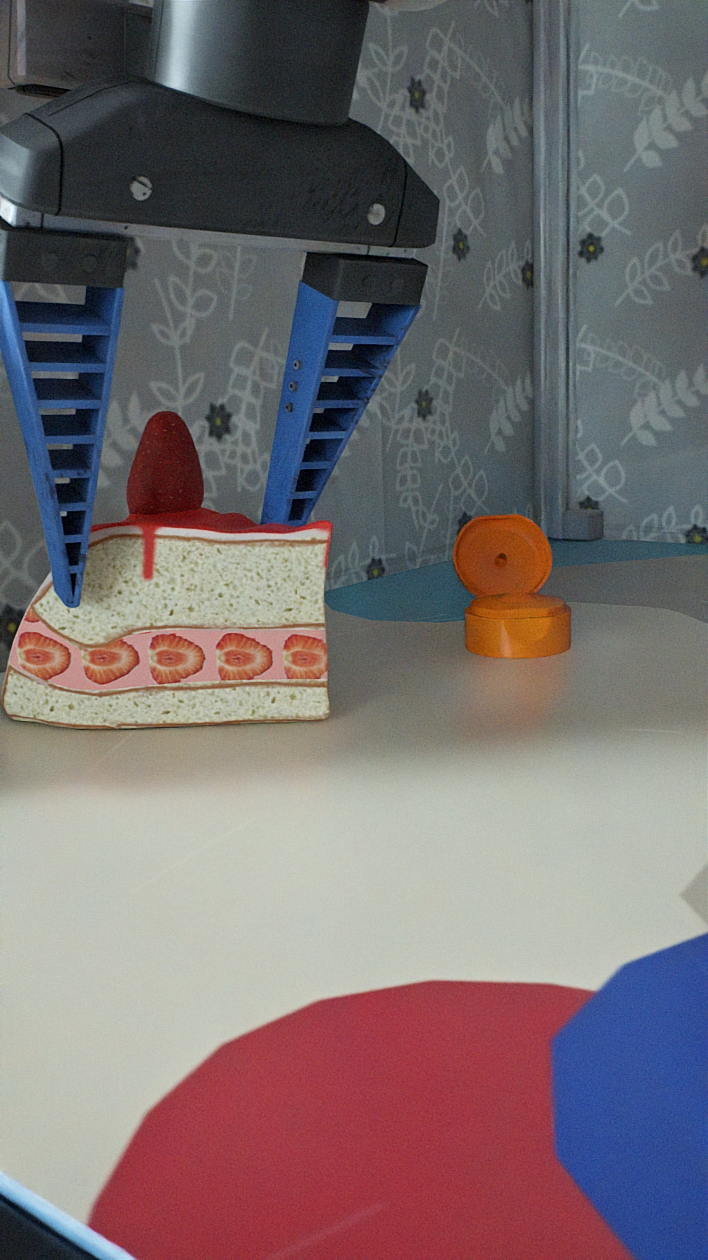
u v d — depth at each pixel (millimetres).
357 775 341
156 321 516
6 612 474
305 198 331
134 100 297
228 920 254
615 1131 181
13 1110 192
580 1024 210
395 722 390
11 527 472
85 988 229
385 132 619
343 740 373
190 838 300
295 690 390
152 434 389
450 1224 163
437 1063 200
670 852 280
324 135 324
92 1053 207
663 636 493
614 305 731
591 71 713
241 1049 206
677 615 532
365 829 301
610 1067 197
